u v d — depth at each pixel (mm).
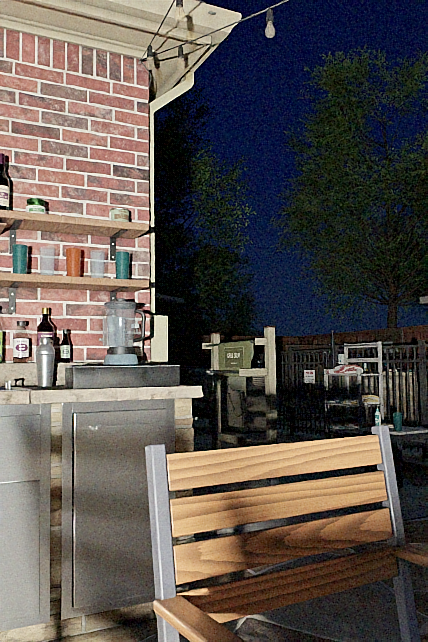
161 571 971
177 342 15142
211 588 1012
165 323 3351
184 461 1039
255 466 1108
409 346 6754
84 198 3144
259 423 9223
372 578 1184
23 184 3011
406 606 1205
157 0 2944
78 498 2330
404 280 17236
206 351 15482
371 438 1264
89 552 2335
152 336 3312
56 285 2911
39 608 2261
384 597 2656
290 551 1104
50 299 3031
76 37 3160
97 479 2368
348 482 1207
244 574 2974
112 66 3260
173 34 3091
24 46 3058
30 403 2275
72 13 2987
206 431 9505
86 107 3179
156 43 3274
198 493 4883
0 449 2221
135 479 2436
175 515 1009
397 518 1244
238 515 1068
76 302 3091
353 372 7347
